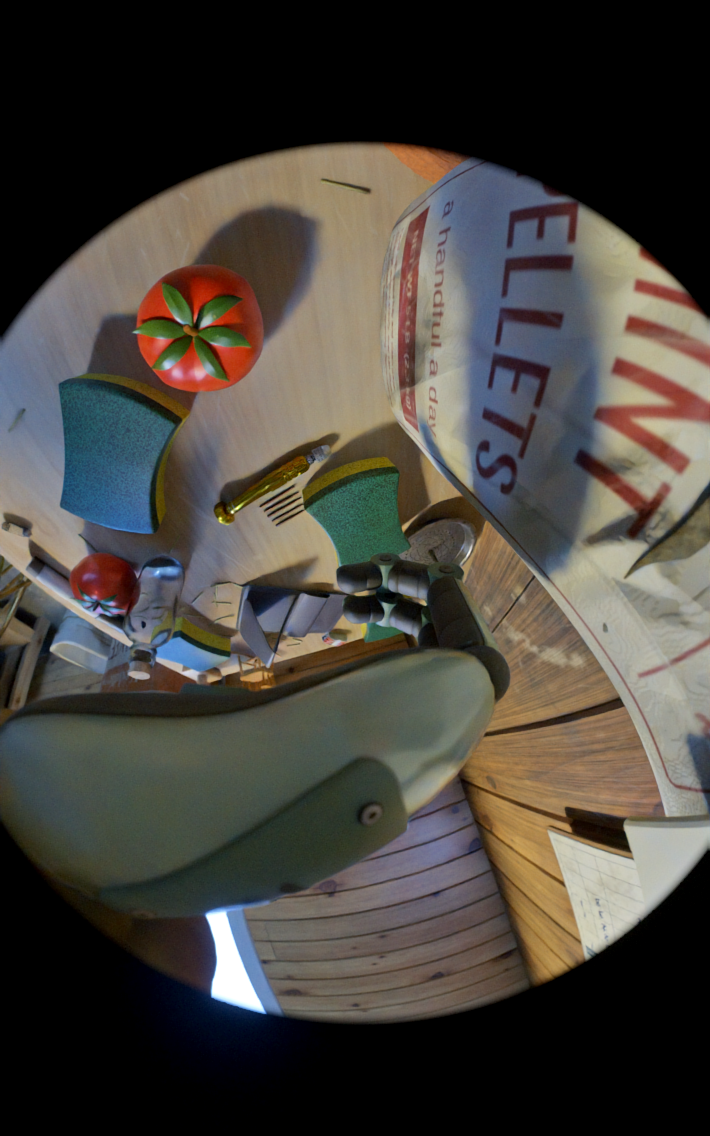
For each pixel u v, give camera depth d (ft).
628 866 0.226
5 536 0.306
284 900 1.432
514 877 1.024
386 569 0.299
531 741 0.848
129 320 0.196
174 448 0.399
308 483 0.566
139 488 0.357
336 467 0.553
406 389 0.304
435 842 1.745
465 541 0.881
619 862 0.259
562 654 0.632
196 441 0.407
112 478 0.320
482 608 1.084
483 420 0.191
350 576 0.293
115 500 0.351
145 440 0.303
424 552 0.873
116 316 0.180
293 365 0.359
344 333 0.335
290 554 0.727
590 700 0.530
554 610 0.640
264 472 0.510
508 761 1.067
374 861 1.689
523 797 0.934
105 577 0.442
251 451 0.464
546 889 0.651
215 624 0.885
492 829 1.387
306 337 0.326
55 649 2.181
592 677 0.520
